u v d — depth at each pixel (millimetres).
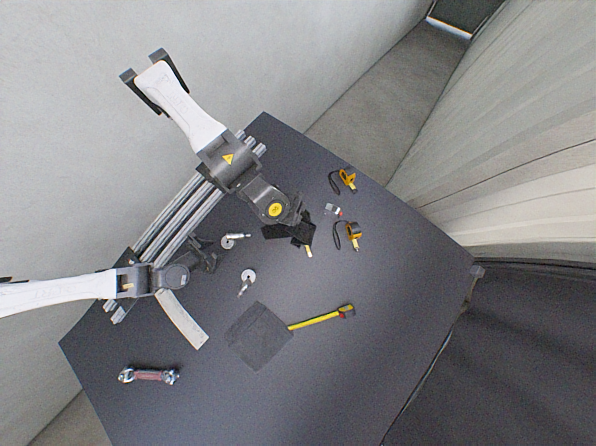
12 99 303
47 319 627
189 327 547
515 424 290
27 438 1068
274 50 796
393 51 2210
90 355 517
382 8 1274
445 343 558
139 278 321
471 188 492
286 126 757
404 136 1770
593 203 311
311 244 591
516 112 396
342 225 630
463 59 1913
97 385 490
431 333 513
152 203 805
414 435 384
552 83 341
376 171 1663
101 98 402
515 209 430
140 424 457
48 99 330
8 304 203
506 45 803
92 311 561
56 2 283
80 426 1124
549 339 318
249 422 457
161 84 223
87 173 480
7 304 203
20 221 406
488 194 458
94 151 464
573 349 295
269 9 611
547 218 382
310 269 593
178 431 450
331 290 571
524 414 290
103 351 521
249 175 277
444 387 410
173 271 331
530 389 300
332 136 1787
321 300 564
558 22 510
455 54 2219
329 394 477
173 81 229
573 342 300
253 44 684
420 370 481
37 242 459
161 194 822
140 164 635
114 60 375
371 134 1784
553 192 330
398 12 1582
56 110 347
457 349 456
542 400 287
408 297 553
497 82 599
